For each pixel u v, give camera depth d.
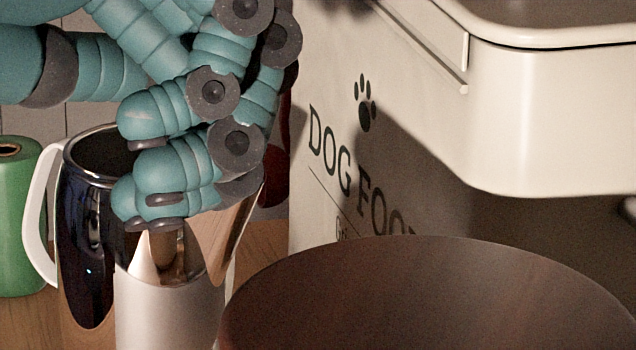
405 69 0.512
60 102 0.421
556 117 0.454
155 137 0.362
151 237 0.550
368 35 0.544
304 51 0.621
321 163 0.614
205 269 0.564
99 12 0.416
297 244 0.659
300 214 0.650
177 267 0.556
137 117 0.359
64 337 0.587
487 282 0.410
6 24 0.401
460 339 0.384
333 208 0.605
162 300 0.560
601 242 0.475
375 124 0.547
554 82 0.449
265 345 0.380
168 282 0.557
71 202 0.557
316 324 0.390
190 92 0.361
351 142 0.575
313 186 0.628
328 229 0.614
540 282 0.411
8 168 0.634
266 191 1.765
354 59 0.562
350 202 0.583
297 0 0.623
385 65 0.531
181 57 0.416
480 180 0.466
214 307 0.574
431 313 0.395
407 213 0.524
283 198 1.784
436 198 0.497
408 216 0.524
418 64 0.500
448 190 0.486
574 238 0.472
